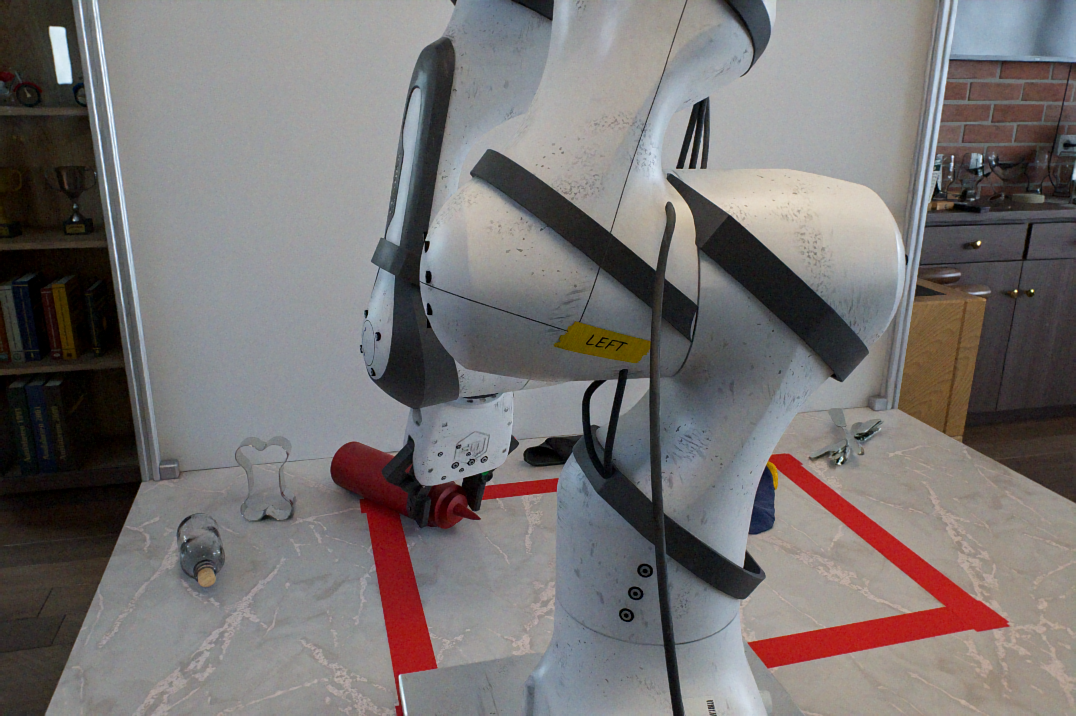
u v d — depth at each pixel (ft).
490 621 2.411
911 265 3.885
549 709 1.607
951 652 2.296
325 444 3.462
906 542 2.863
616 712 1.496
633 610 1.473
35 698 5.801
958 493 3.222
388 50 3.082
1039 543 2.864
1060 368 10.612
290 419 3.393
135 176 2.988
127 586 2.564
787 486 3.266
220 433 3.336
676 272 1.287
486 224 1.277
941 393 4.363
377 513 3.023
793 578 2.642
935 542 2.864
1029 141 11.183
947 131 10.845
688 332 1.323
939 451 3.604
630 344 1.322
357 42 3.047
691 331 1.325
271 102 3.032
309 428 3.424
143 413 3.187
